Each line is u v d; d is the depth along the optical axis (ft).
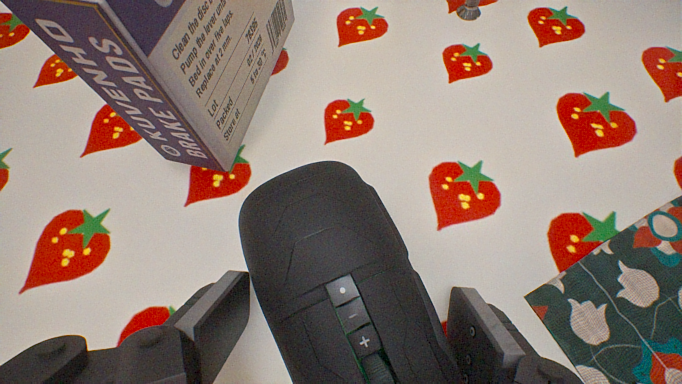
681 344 0.370
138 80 0.322
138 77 0.318
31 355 0.216
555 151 0.487
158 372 0.206
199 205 0.473
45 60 0.614
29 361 0.210
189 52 0.347
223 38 0.404
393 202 0.463
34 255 0.451
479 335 0.282
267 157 0.503
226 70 0.426
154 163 0.507
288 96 0.553
